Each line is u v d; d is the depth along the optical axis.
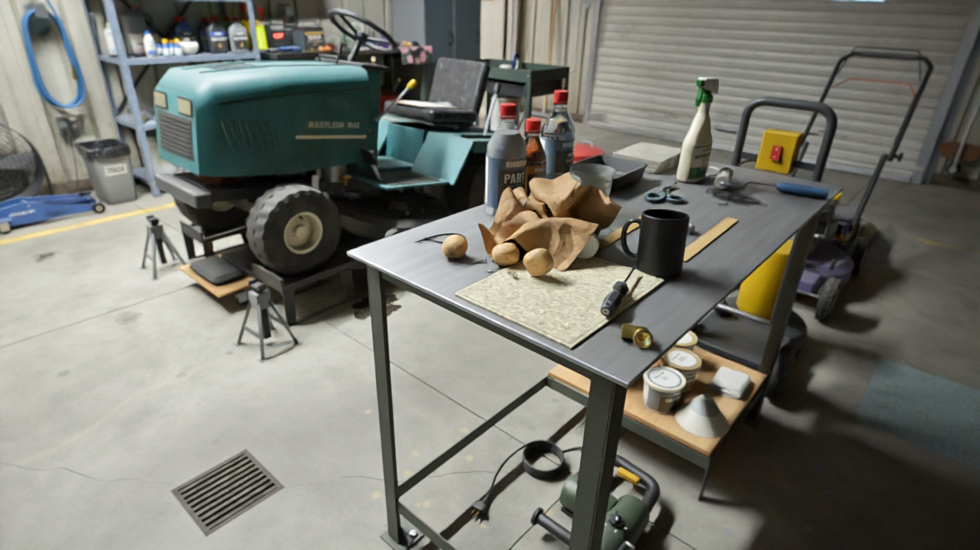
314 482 1.579
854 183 4.439
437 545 1.271
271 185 2.400
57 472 1.589
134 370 2.025
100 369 2.026
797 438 1.787
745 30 4.958
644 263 0.983
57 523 1.437
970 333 2.400
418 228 1.172
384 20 5.170
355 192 2.767
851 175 4.652
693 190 1.461
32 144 3.296
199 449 1.682
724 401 1.675
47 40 3.411
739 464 1.680
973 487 1.620
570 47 6.206
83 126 3.684
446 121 3.011
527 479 1.607
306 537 1.418
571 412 1.875
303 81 2.284
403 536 1.420
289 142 2.310
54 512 1.467
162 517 1.461
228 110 2.102
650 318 0.859
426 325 2.352
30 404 1.846
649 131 5.823
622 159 1.560
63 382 1.953
